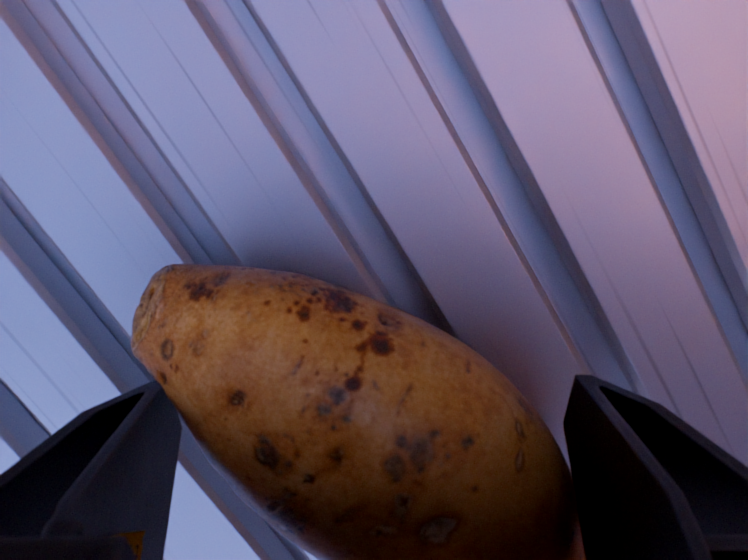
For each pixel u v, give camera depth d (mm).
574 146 133
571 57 127
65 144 130
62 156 131
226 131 130
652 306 145
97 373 147
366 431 102
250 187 134
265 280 111
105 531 93
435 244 139
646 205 137
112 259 139
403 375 105
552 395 152
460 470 103
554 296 157
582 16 136
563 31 126
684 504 82
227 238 138
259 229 137
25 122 129
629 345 148
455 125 143
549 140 132
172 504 160
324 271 141
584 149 133
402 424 102
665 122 137
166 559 165
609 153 134
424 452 102
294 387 102
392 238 139
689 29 126
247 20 135
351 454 102
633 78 140
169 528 162
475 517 104
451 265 141
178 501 159
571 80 129
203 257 147
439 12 125
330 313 109
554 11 124
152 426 113
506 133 133
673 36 126
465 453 104
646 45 127
